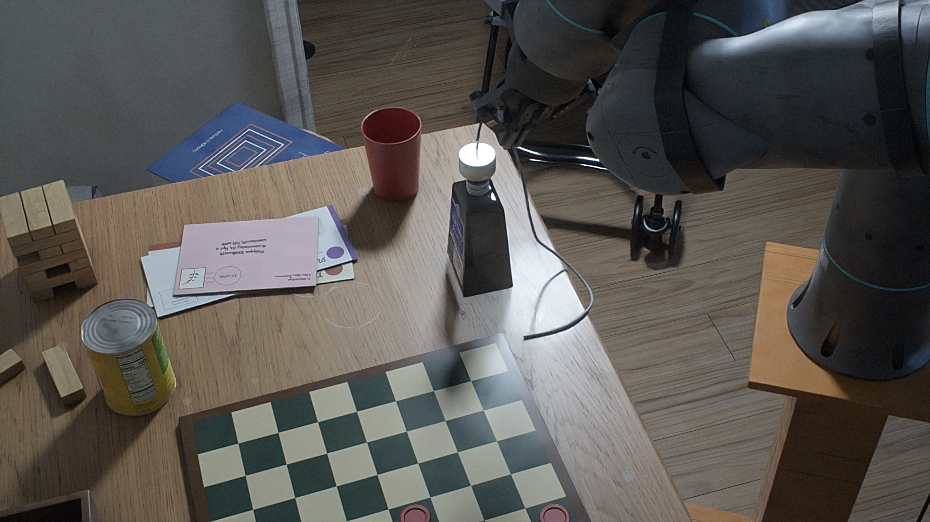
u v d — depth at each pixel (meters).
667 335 2.233
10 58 1.983
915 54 0.673
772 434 2.057
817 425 1.313
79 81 2.050
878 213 1.076
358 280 1.338
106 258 1.375
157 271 1.351
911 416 1.173
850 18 0.714
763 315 1.270
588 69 0.948
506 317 1.290
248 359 1.255
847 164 0.732
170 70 2.087
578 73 0.952
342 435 1.166
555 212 2.496
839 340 1.196
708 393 2.127
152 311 1.172
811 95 0.710
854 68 0.693
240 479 1.131
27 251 1.274
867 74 0.688
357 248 1.376
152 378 1.178
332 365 1.245
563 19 0.898
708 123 0.751
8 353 1.250
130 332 1.151
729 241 2.417
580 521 1.086
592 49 0.920
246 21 2.062
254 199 1.446
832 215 1.148
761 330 1.254
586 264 2.379
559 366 1.236
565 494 1.108
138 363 1.153
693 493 1.972
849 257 1.133
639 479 1.130
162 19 2.013
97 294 1.332
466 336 1.271
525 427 1.167
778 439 1.437
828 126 0.711
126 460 1.162
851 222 1.110
